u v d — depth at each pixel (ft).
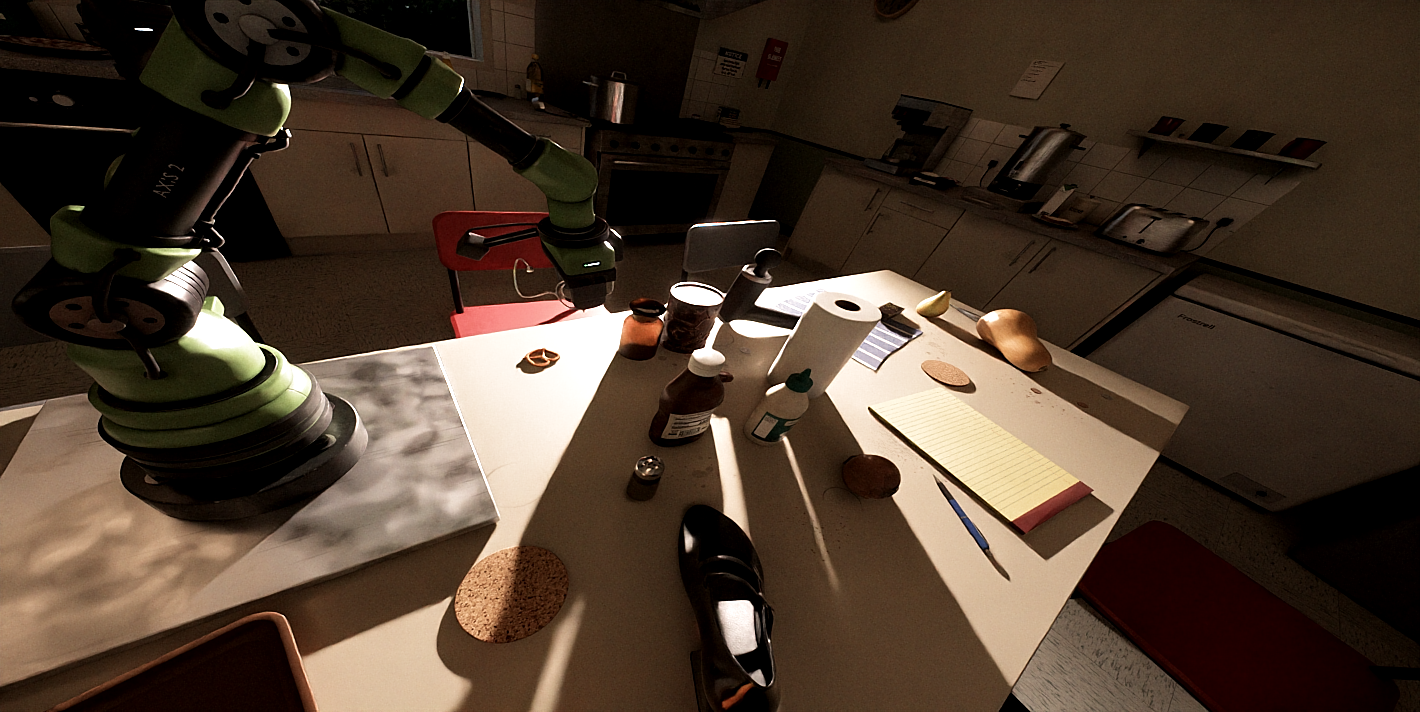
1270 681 2.445
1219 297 5.360
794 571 1.625
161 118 0.826
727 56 9.767
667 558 1.580
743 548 1.575
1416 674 2.483
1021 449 2.473
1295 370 5.081
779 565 1.635
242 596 1.216
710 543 1.637
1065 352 3.810
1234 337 5.366
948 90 8.530
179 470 1.245
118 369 1.028
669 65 9.285
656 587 1.486
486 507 1.570
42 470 1.406
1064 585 1.783
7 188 4.756
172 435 1.167
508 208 7.881
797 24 10.147
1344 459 5.000
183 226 0.964
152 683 1.064
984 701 1.368
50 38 5.159
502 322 4.096
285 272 6.409
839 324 2.113
